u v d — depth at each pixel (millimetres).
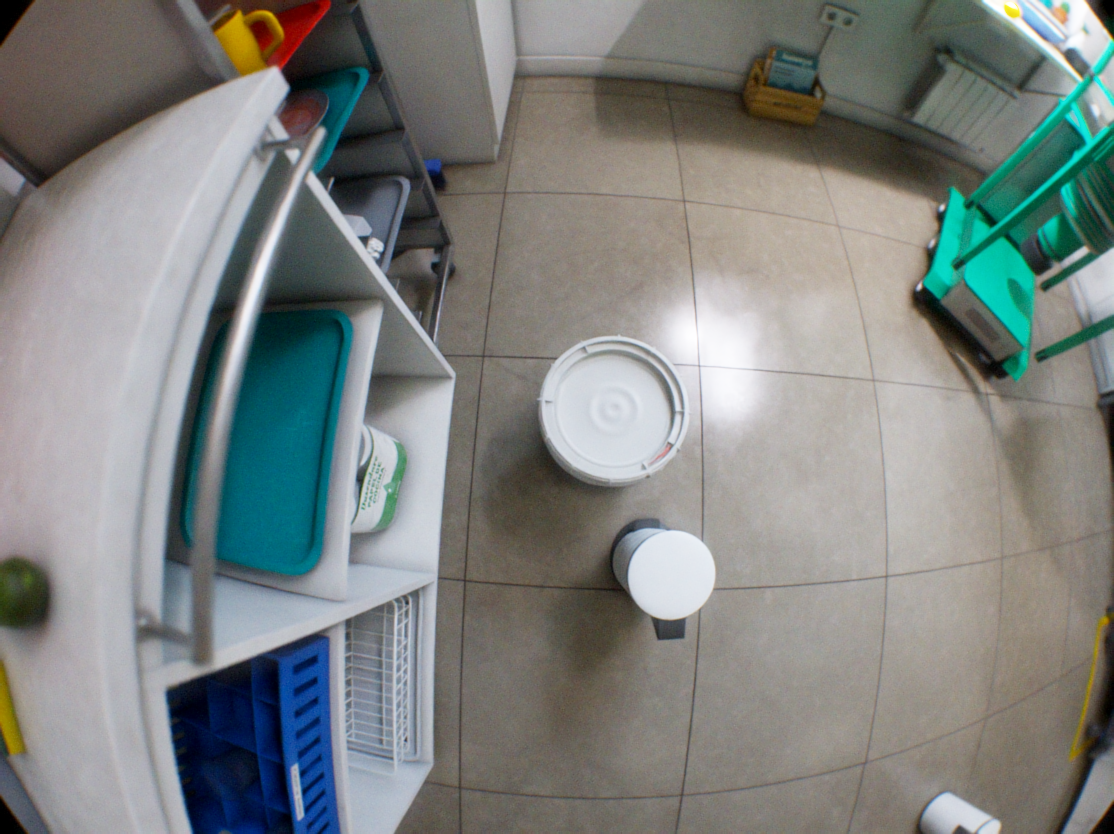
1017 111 944
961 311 1030
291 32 393
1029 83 760
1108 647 773
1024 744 747
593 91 1404
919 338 1136
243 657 296
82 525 156
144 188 218
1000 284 949
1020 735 763
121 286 194
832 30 1009
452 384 1015
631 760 880
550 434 807
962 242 1048
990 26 658
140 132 244
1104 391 1030
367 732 812
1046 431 1044
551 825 834
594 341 850
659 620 721
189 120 236
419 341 800
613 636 962
